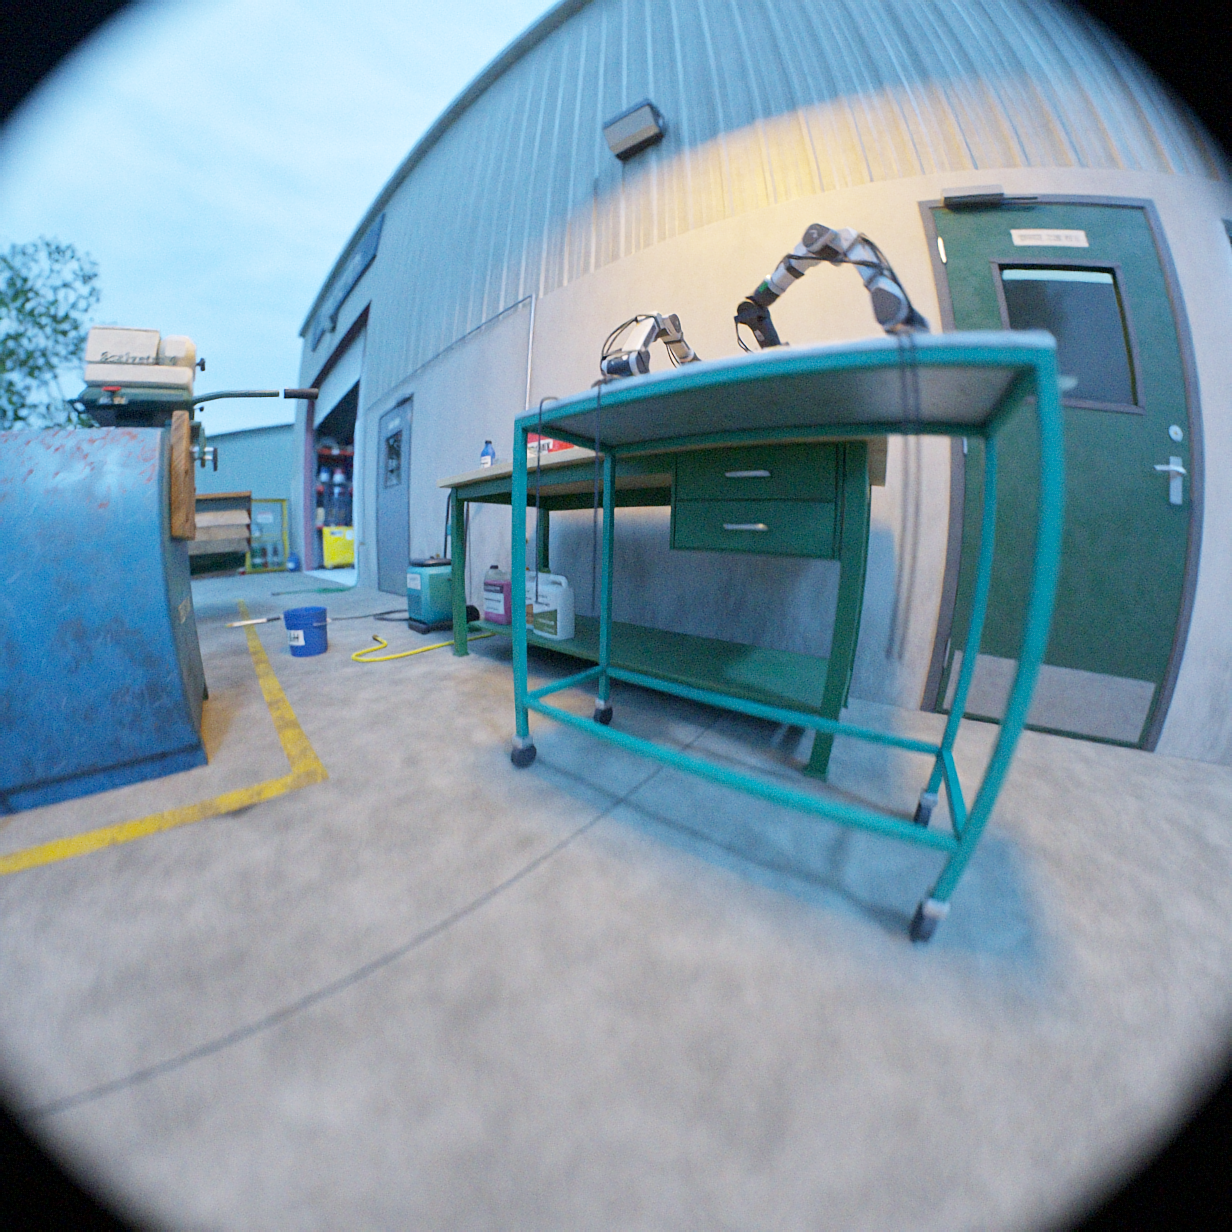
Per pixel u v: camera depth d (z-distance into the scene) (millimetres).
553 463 1260
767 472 858
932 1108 167
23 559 348
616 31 1305
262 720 1032
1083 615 828
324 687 1368
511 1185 154
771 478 885
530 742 950
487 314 2566
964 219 772
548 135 1916
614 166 1665
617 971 425
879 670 1344
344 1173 127
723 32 951
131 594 562
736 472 902
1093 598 798
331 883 512
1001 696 1043
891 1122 171
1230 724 413
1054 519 281
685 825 749
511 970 418
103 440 453
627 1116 232
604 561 1115
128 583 554
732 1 799
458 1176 155
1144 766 595
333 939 409
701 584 1800
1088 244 502
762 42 876
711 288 1506
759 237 1304
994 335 280
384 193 3736
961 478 1056
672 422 807
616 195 1708
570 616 1614
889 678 1321
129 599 559
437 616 2325
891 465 1216
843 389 520
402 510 3693
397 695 1361
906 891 498
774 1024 327
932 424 565
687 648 1522
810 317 1276
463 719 1211
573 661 1884
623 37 1286
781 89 965
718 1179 158
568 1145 200
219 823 567
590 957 448
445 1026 322
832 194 1049
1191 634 542
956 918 413
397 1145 171
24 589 355
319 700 1245
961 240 813
